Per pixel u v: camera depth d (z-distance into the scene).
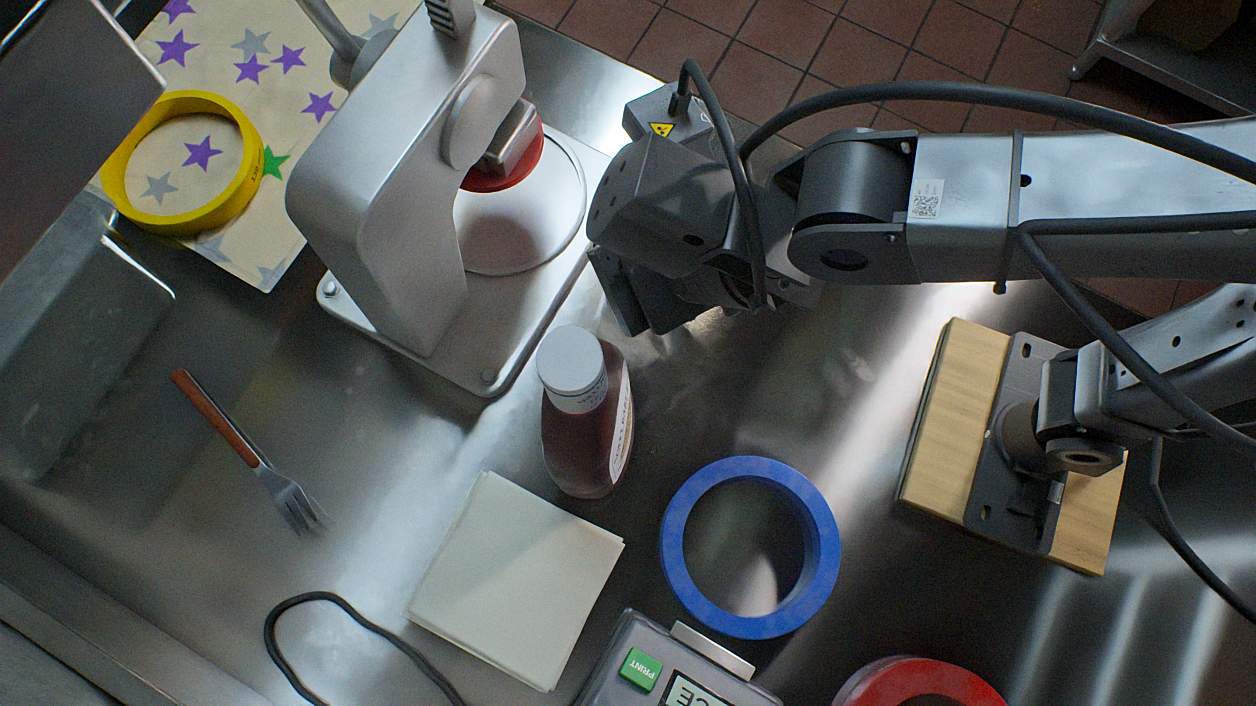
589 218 0.443
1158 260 0.305
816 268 0.394
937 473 0.656
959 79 1.860
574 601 0.610
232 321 0.693
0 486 0.645
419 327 0.614
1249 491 0.670
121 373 0.677
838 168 0.366
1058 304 0.718
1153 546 0.654
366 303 0.592
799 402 0.684
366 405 0.674
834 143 0.373
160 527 0.639
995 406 0.667
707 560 0.643
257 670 0.609
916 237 0.340
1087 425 0.513
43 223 0.155
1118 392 0.478
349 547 0.638
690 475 0.663
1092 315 0.299
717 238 0.403
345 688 0.607
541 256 0.696
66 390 0.671
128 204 0.712
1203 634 0.633
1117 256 0.310
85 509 0.642
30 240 0.155
